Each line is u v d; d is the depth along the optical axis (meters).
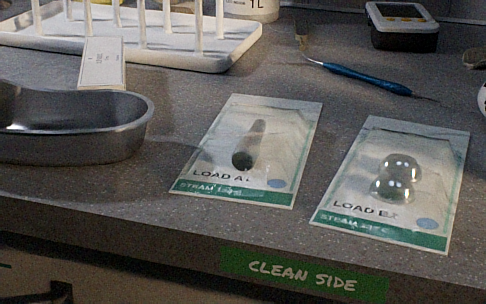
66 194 0.459
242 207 0.449
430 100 0.637
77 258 0.502
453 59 0.754
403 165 0.468
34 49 0.751
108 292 0.508
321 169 0.502
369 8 0.837
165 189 0.469
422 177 0.492
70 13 0.841
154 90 0.643
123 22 0.848
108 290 0.507
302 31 0.844
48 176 0.482
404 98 0.640
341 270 0.397
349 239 0.417
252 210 0.446
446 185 0.481
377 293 0.396
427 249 0.407
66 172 0.488
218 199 0.457
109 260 0.493
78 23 0.839
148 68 0.701
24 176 0.481
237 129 0.562
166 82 0.664
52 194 0.459
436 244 0.408
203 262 0.428
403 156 0.487
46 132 0.466
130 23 0.844
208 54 0.737
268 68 0.711
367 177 0.489
